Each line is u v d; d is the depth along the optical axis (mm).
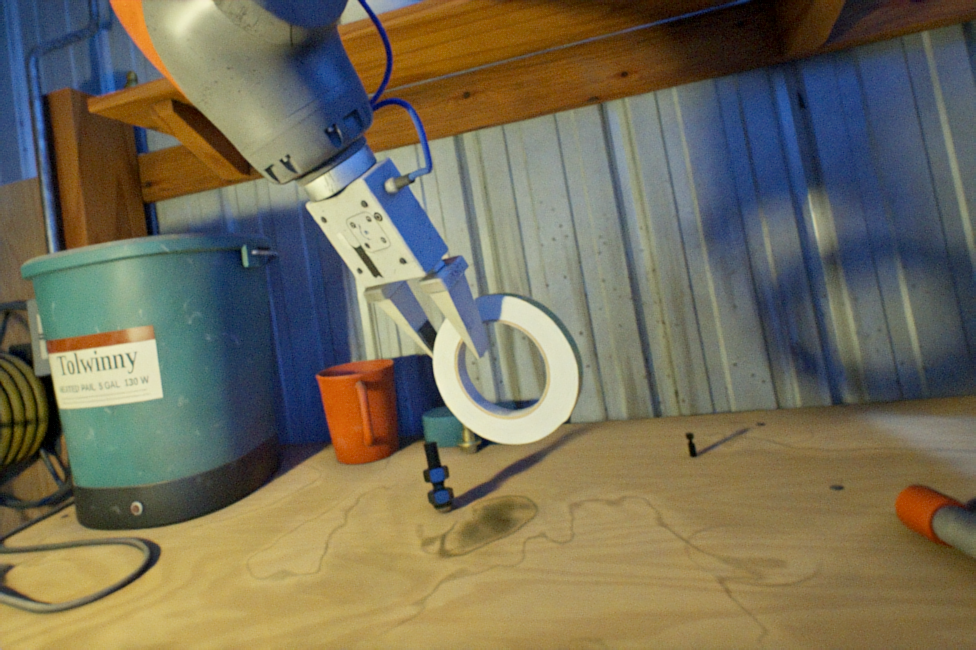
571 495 562
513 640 362
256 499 686
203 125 855
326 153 374
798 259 773
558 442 724
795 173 791
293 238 987
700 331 808
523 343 877
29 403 950
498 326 906
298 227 985
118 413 648
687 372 806
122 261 641
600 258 845
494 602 405
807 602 355
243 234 743
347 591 449
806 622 338
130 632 438
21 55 1192
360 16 730
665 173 821
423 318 482
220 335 690
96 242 907
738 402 791
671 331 815
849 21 726
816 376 765
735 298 794
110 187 956
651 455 633
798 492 498
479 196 916
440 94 876
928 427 594
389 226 395
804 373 769
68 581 543
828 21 676
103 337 646
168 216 1062
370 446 723
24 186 1084
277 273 1000
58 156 908
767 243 785
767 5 752
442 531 527
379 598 432
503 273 886
